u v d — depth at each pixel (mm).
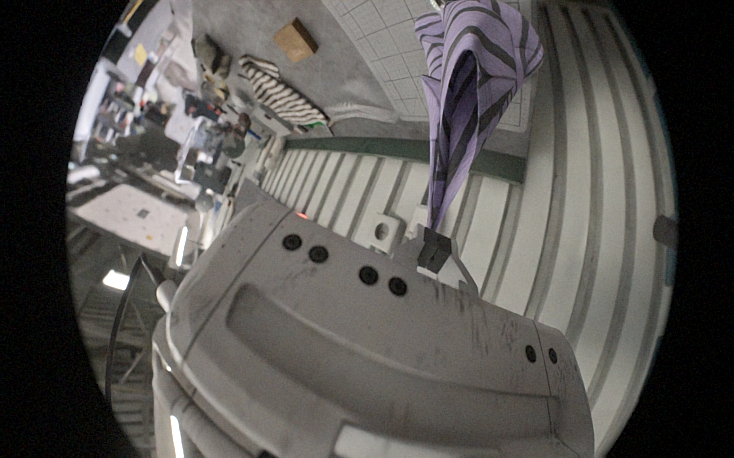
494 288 325
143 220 2364
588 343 167
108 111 3578
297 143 947
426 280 75
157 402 377
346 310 58
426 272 404
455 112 126
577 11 243
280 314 53
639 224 135
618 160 182
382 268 74
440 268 113
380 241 440
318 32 280
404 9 188
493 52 93
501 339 61
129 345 1286
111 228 1346
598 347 150
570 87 275
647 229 119
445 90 101
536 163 315
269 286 55
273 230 71
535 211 299
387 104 418
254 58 395
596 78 220
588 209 225
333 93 464
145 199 2996
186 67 2208
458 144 126
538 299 266
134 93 1069
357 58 318
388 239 429
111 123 874
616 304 152
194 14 230
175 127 3593
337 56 330
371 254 78
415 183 486
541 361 54
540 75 335
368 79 364
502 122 280
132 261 3162
